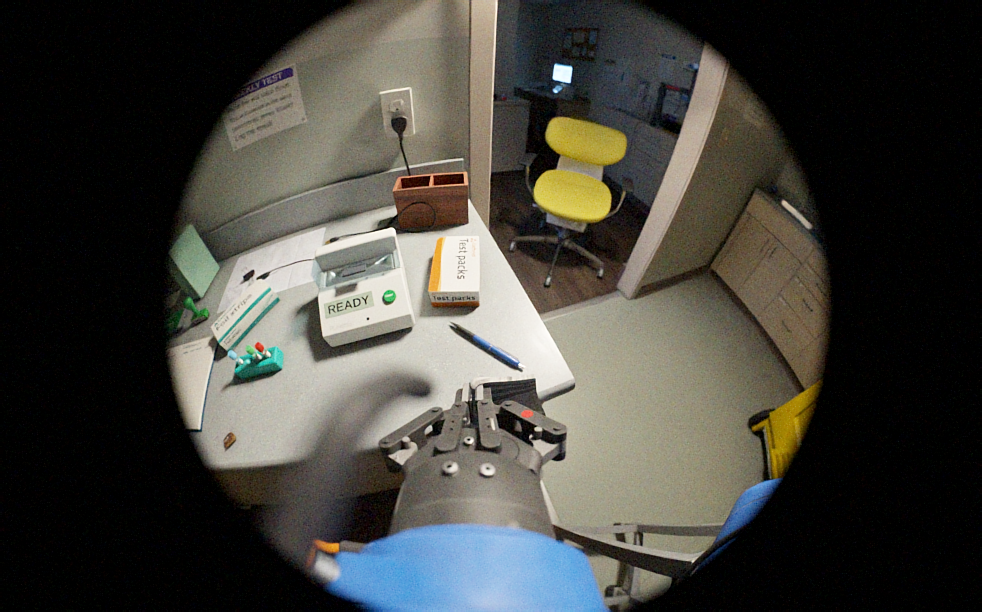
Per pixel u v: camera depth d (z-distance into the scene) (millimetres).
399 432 166
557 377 383
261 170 456
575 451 1093
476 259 481
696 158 926
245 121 350
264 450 269
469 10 369
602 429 1158
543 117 4216
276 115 384
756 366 1352
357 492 749
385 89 460
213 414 280
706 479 938
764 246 1329
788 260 1159
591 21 2333
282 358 366
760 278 1419
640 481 981
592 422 1183
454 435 151
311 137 467
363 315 383
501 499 86
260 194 496
